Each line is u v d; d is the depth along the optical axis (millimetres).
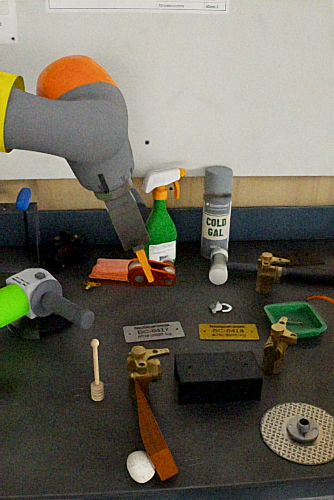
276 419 771
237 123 1173
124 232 867
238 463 699
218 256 1169
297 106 1167
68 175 1191
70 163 811
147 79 1110
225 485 667
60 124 696
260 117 1172
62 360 890
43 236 1277
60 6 1025
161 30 1067
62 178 1232
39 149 718
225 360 829
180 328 980
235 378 790
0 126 685
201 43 1086
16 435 734
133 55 1085
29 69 1077
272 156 1217
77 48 1067
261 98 1152
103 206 1274
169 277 985
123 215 848
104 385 836
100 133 721
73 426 754
